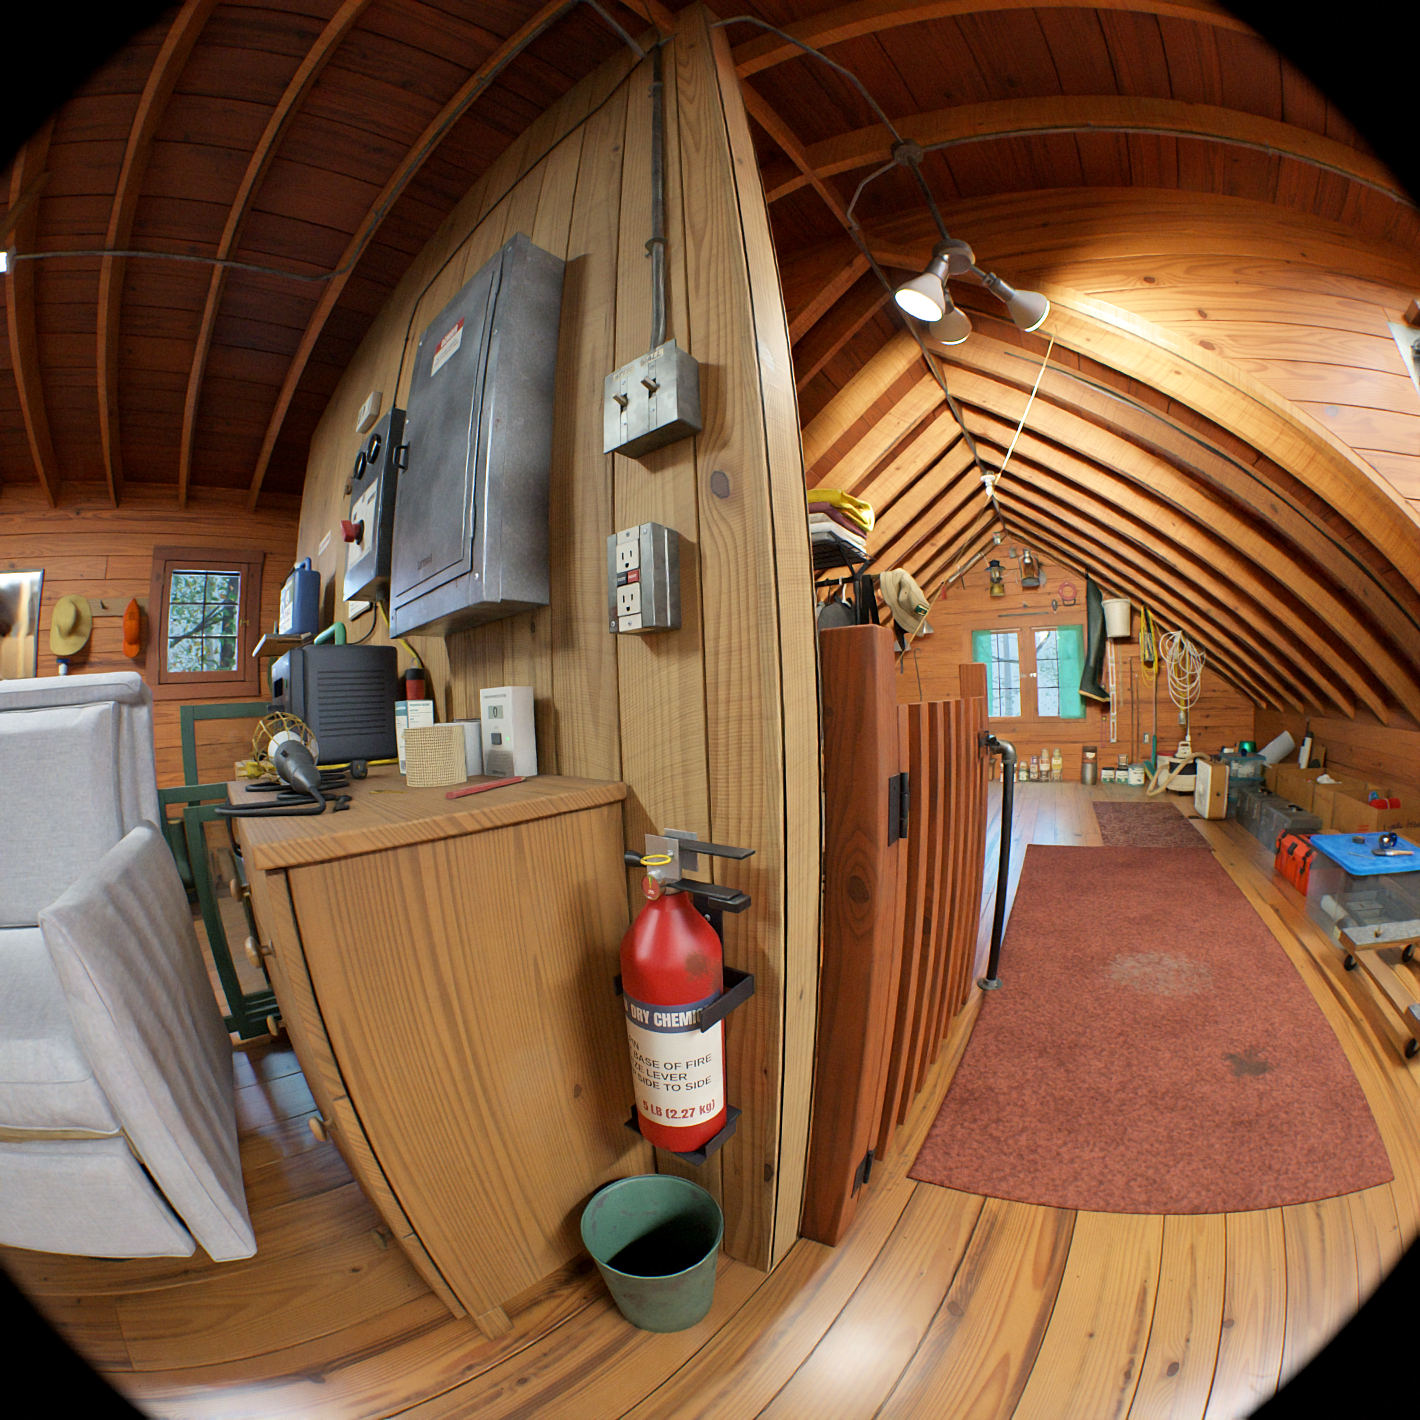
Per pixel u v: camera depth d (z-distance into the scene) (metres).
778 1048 0.526
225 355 1.294
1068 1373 0.185
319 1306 0.322
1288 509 1.057
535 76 0.666
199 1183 0.301
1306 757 2.071
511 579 0.677
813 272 1.518
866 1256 0.550
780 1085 0.530
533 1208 0.485
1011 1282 0.408
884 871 0.568
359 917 0.388
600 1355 0.376
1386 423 0.378
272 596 2.527
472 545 0.654
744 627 0.531
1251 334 0.648
